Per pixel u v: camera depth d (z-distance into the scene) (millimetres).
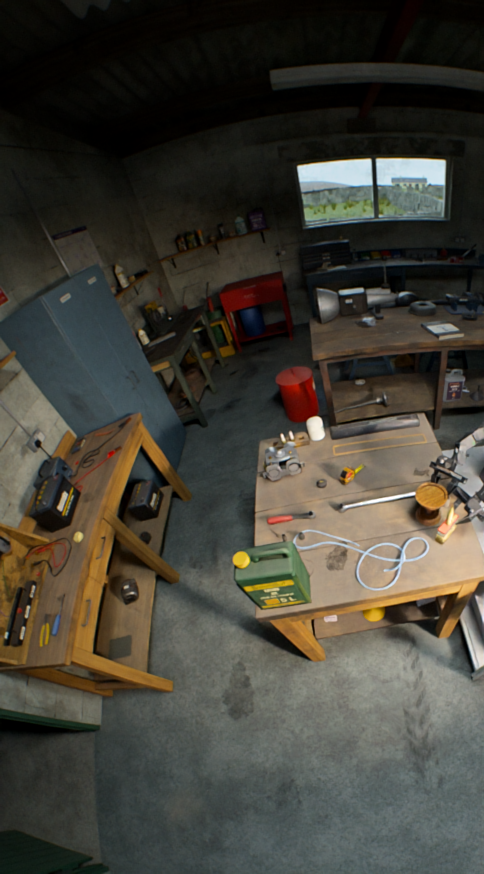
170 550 2268
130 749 1589
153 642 1927
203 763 1577
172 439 2557
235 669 1843
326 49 885
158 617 2012
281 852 1354
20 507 1274
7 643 981
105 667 1247
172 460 2543
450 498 1313
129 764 1543
